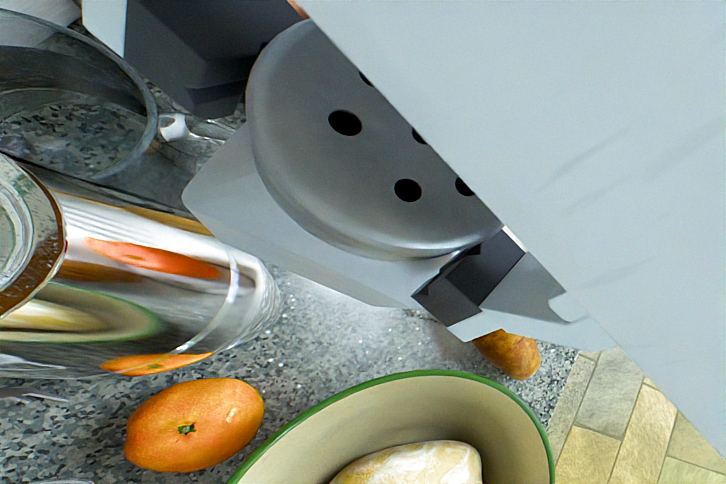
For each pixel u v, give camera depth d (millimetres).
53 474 252
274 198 60
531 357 401
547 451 357
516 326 70
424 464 329
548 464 358
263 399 314
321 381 337
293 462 283
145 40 51
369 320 363
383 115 57
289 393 324
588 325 63
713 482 1709
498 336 380
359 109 55
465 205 65
